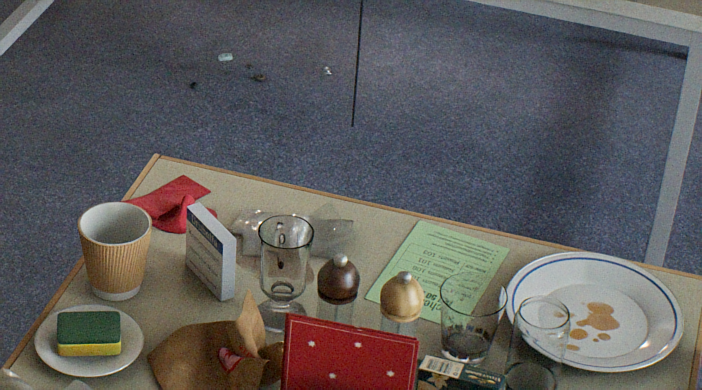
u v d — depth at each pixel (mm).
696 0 2781
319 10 4379
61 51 4206
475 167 3715
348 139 3827
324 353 1899
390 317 1945
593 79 4048
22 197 3642
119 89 4039
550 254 2246
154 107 3964
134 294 2186
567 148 3776
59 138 3850
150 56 4177
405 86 4032
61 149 3809
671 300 2110
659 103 3943
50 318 2121
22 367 2063
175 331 2075
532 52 4171
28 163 3760
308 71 4102
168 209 2343
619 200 3586
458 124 3876
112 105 3974
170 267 2241
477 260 2237
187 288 2200
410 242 2277
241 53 4184
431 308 2148
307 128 3872
